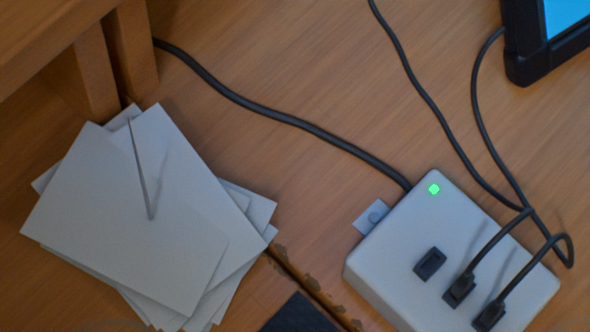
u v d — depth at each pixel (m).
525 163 0.672
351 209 0.656
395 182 0.664
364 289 0.618
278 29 0.705
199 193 0.627
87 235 0.612
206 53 0.696
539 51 0.669
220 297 0.608
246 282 0.635
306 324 0.623
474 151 0.674
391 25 0.709
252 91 0.686
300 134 0.675
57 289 0.629
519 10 0.644
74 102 0.659
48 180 0.631
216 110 0.680
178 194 0.627
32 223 0.613
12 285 0.629
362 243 0.616
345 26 0.708
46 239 0.609
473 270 0.611
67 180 0.626
